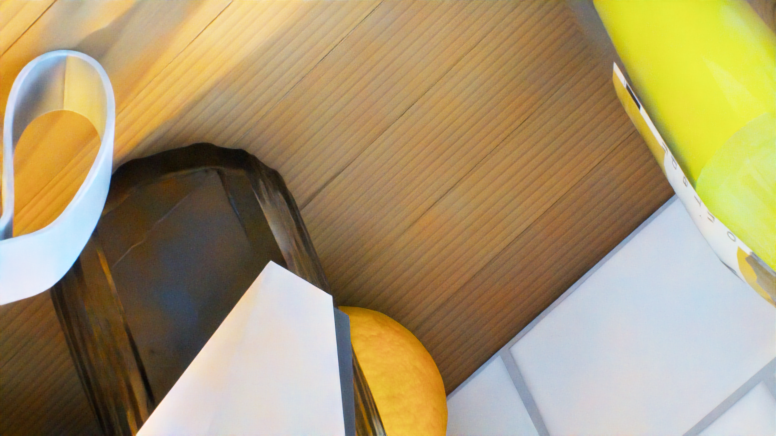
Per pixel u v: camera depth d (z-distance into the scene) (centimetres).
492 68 64.2
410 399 65.0
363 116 63.5
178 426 12.8
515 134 66.5
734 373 66.6
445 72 63.6
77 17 57.2
